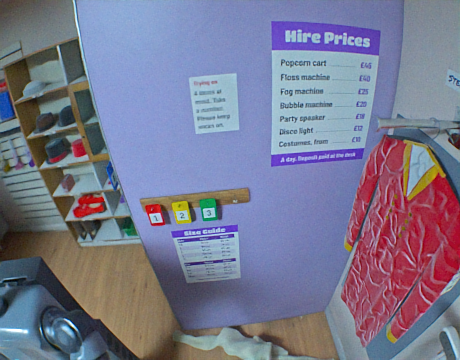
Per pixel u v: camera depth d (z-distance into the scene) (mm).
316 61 786
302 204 1154
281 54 768
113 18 644
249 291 1539
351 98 871
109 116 835
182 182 1026
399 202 744
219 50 748
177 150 942
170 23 681
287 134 943
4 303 473
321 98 867
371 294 1022
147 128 879
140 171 978
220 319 1740
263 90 838
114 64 733
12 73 1464
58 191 2138
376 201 898
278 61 781
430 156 582
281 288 1558
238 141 944
